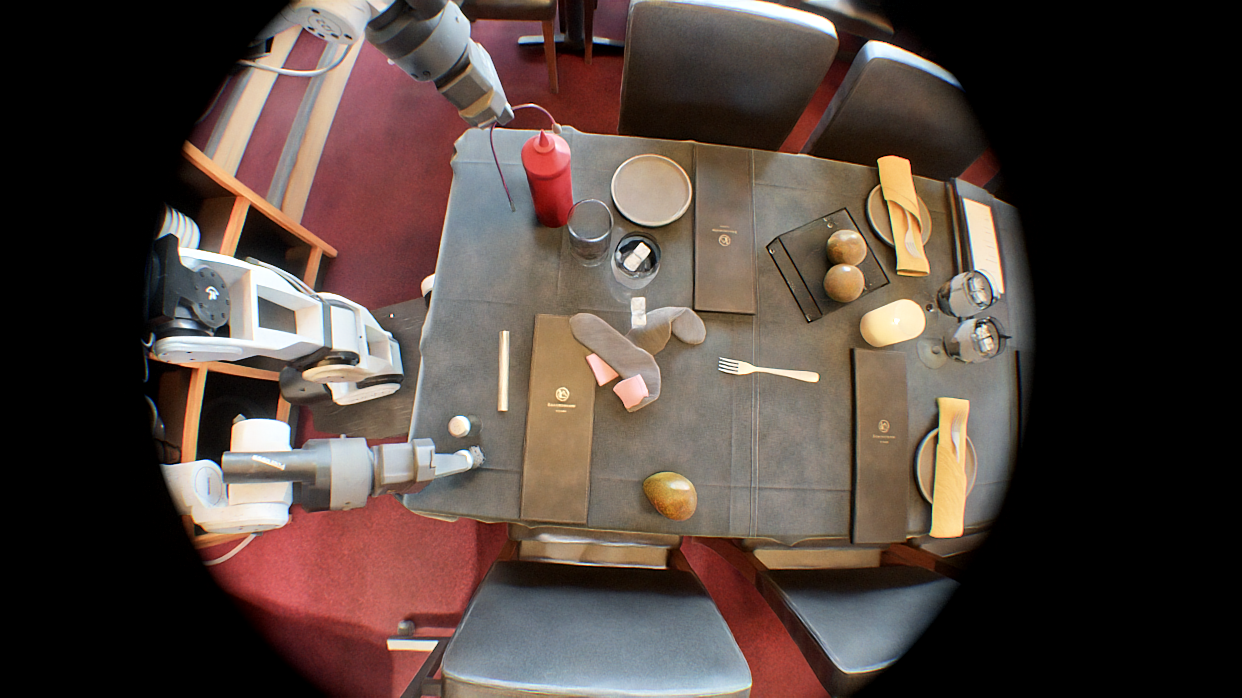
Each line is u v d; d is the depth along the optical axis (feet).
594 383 2.347
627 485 2.269
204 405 4.248
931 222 2.638
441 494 2.251
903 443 2.274
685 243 2.578
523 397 2.369
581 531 3.043
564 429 2.291
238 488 1.204
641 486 2.268
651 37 2.509
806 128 5.641
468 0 4.228
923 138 2.723
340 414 4.202
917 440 2.318
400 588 4.331
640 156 2.639
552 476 2.238
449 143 5.536
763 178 2.684
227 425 4.101
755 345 2.441
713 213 2.578
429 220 5.282
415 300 4.472
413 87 5.762
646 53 2.626
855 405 2.328
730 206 2.590
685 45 2.524
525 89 5.737
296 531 4.438
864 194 2.673
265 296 2.230
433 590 4.334
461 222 2.602
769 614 4.287
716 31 2.404
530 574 2.457
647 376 2.348
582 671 1.628
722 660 1.707
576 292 2.506
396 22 1.044
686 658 1.724
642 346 2.403
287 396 3.686
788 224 2.613
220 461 4.013
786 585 2.406
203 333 1.748
